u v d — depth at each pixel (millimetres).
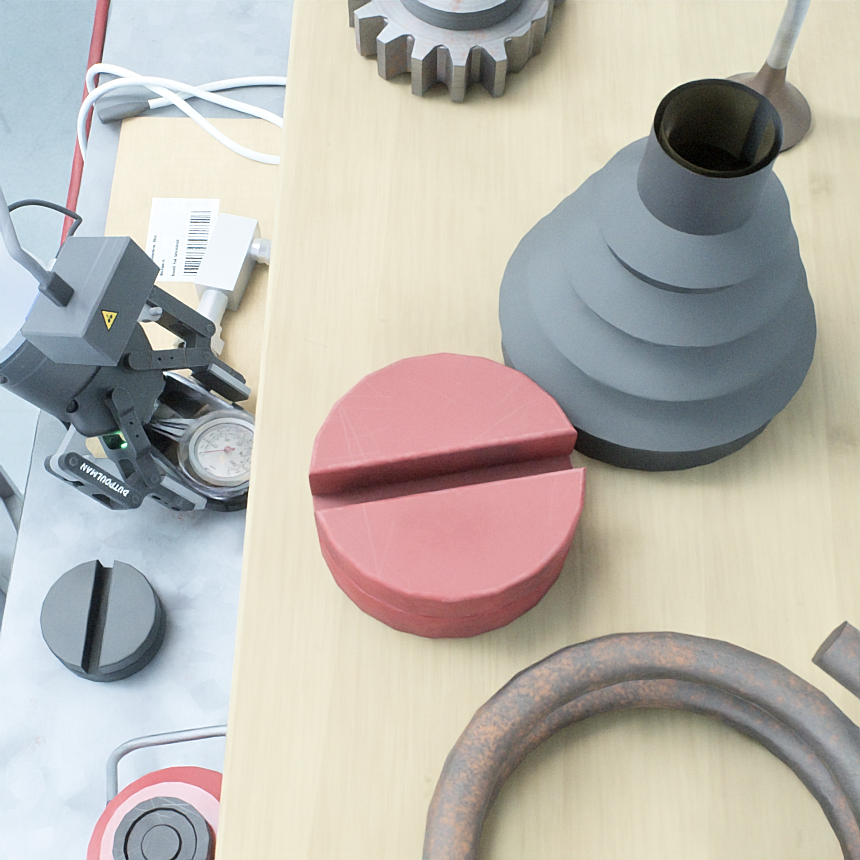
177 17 1036
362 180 407
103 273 667
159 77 1007
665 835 316
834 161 411
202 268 886
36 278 649
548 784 322
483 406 332
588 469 361
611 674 295
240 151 962
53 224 1971
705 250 304
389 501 319
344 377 374
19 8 2173
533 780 322
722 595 345
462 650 337
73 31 2150
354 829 316
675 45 433
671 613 342
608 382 333
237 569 821
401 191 405
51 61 2120
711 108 303
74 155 1917
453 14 406
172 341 893
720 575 347
